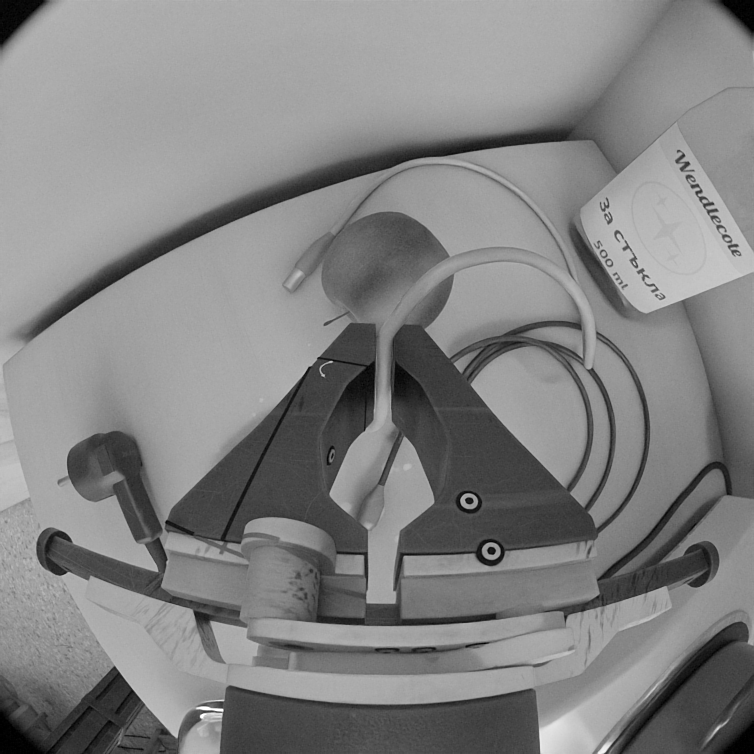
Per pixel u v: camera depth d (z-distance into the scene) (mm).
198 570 58
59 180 114
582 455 213
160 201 181
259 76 128
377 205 216
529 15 119
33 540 870
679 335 233
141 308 195
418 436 108
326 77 146
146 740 788
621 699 121
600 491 207
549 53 155
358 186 217
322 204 213
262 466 76
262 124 163
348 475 198
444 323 212
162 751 781
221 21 85
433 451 96
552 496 71
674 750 70
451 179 224
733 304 185
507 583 59
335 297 166
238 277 203
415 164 219
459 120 221
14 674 683
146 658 168
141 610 53
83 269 191
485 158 229
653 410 222
